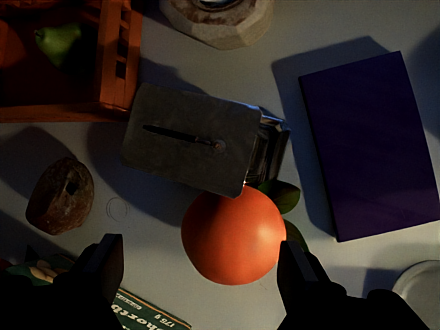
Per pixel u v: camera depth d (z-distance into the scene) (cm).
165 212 44.5
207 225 31.7
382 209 35.3
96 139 47.6
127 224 46.1
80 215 41.7
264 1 33.0
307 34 39.8
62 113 39.4
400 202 34.7
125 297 43.9
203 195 34.2
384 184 35.2
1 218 52.9
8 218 52.4
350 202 36.2
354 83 36.2
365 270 37.6
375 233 35.4
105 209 47.0
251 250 31.1
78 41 40.7
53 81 48.8
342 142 36.5
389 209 35.1
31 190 50.9
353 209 36.1
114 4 38.6
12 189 52.1
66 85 48.1
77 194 41.2
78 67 42.5
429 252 35.6
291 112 40.3
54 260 45.8
